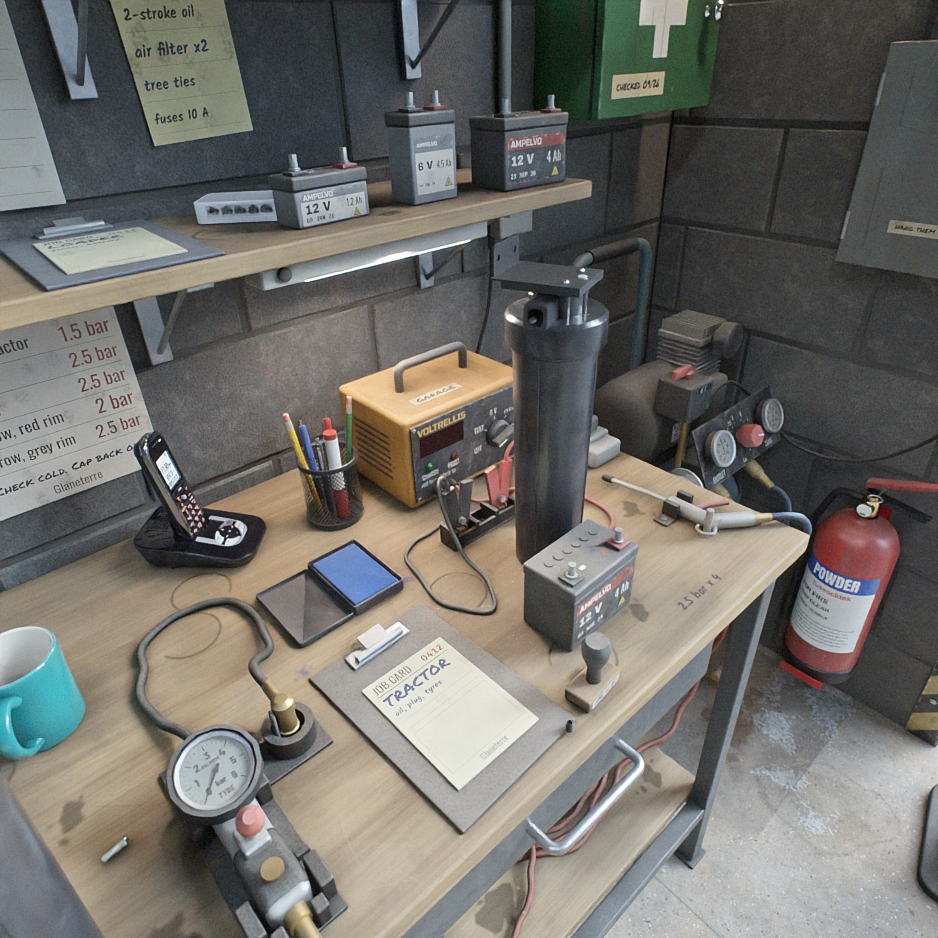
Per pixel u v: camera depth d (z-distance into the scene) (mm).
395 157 795
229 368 933
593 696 644
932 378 1199
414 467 898
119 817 574
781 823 1325
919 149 1026
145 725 653
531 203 859
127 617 783
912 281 1161
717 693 1038
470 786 583
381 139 957
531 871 1057
